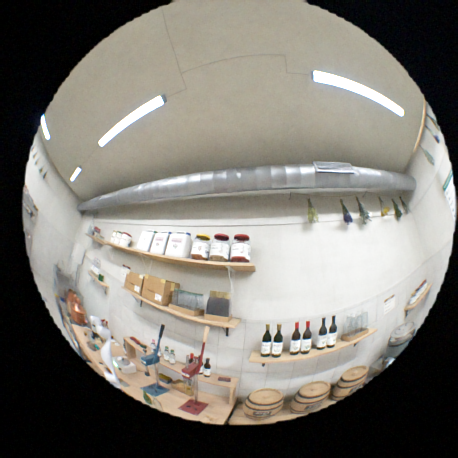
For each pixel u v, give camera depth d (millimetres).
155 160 1357
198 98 822
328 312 677
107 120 784
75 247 1226
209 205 1496
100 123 774
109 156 1216
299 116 890
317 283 845
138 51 282
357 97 553
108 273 1142
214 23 234
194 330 766
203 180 1159
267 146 1186
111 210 1937
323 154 1153
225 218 1359
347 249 926
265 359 463
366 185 915
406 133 470
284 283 912
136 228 1510
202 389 315
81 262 1253
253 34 341
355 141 922
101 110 643
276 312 789
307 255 999
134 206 1796
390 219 907
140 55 333
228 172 1130
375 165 1056
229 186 1144
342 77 467
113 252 1331
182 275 1076
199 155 1316
